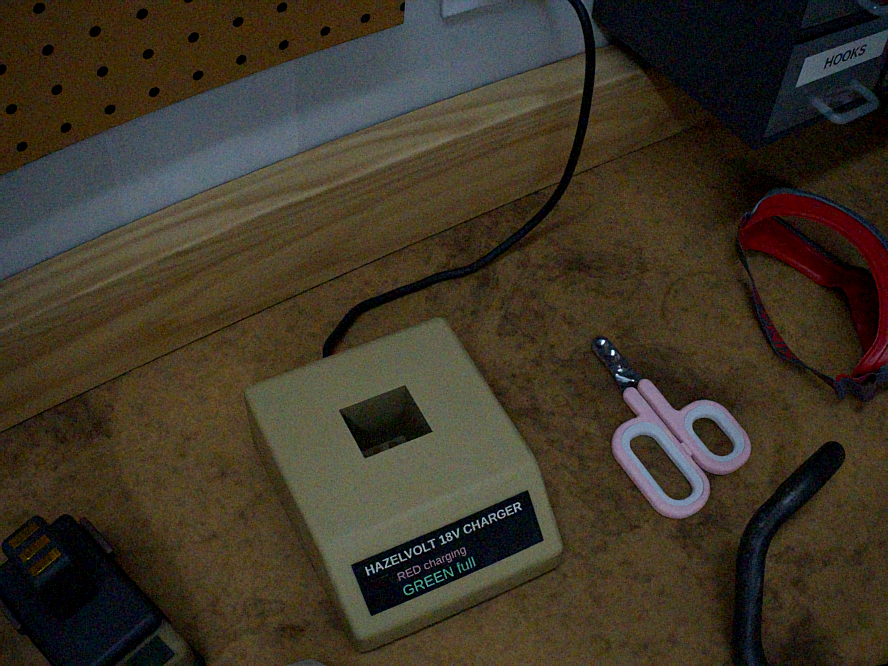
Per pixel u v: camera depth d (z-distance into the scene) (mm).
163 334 591
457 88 652
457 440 509
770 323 656
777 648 511
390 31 578
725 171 757
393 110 631
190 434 573
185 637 492
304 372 528
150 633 452
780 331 657
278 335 624
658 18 610
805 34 524
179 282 567
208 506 544
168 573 515
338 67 575
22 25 397
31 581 404
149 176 547
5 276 528
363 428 542
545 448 587
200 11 457
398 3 531
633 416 605
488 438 511
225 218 564
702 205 729
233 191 578
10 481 539
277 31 496
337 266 647
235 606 507
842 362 644
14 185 488
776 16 521
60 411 574
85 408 577
